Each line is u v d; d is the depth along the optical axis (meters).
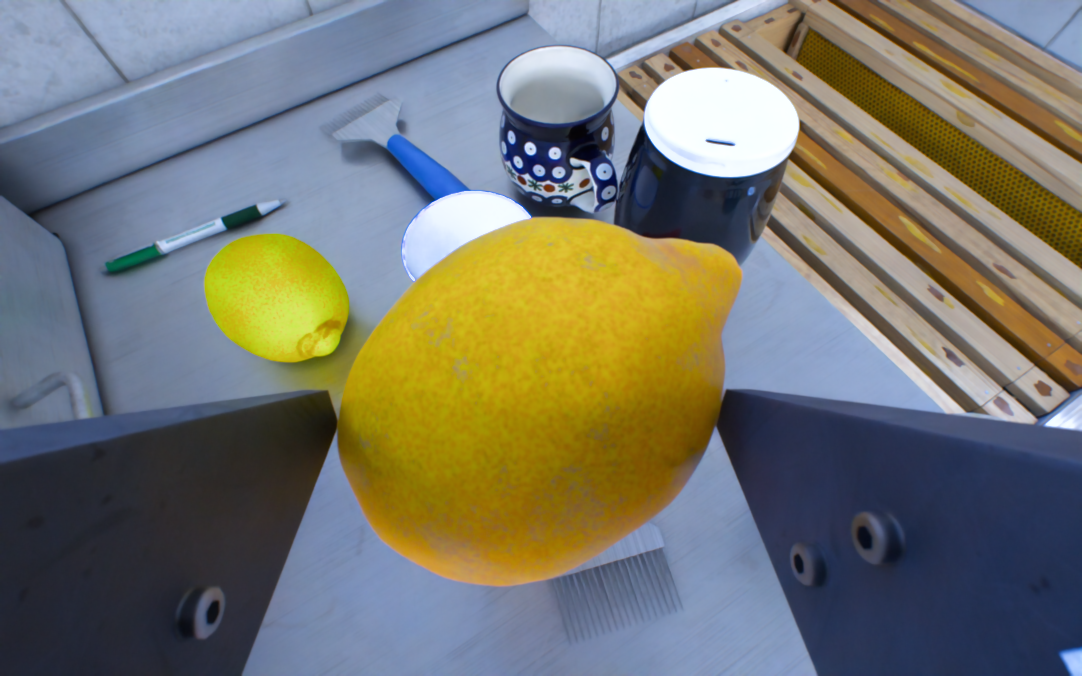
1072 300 0.423
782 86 0.540
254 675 0.268
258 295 0.294
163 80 0.396
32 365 0.293
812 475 0.080
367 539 0.296
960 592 0.053
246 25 0.411
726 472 0.306
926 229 0.461
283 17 0.421
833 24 0.587
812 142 0.503
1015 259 0.444
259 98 0.442
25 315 0.310
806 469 0.082
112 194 0.425
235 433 0.077
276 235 0.323
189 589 0.066
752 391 0.108
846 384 0.329
